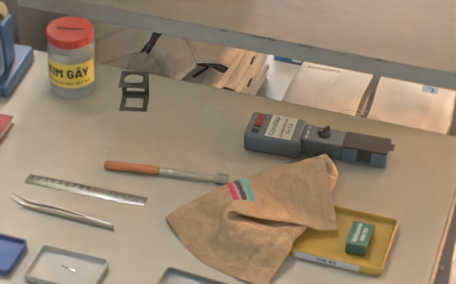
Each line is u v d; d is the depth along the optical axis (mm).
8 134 1834
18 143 1819
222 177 1747
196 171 1776
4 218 1695
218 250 1642
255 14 1943
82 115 1872
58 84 1889
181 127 1853
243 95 1916
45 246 1640
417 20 1936
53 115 1871
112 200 1725
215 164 1789
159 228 1684
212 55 2138
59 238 1666
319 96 2210
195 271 1622
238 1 1971
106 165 1769
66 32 1858
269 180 1707
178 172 1758
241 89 2213
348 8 1960
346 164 1793
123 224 1689
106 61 2127
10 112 1875
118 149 1811
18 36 2039
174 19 1929
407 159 1804
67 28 1869
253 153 1809
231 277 1614
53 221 1691
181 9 1951
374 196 1740
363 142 1784
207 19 1930
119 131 1844
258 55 2322
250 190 1677
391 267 1633
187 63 2118
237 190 1677
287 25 1920
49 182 1752
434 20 1937
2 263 1623
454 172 1783
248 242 1624
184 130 1848
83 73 1878
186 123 1861
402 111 2180
